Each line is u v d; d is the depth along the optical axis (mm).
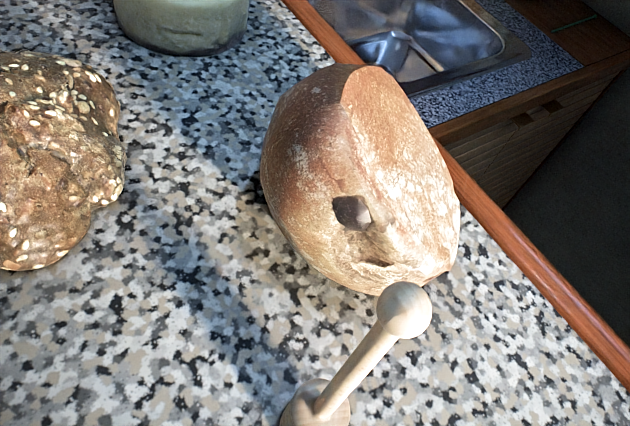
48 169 204
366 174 176
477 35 986
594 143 1214
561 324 247
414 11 1082
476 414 209
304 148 177
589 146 1227
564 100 1013
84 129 223
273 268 229
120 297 205
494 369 223
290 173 180
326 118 177
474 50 1000
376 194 175
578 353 239
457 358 223
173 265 219
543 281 256
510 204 1475
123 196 234
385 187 180
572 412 219
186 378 191
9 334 187
